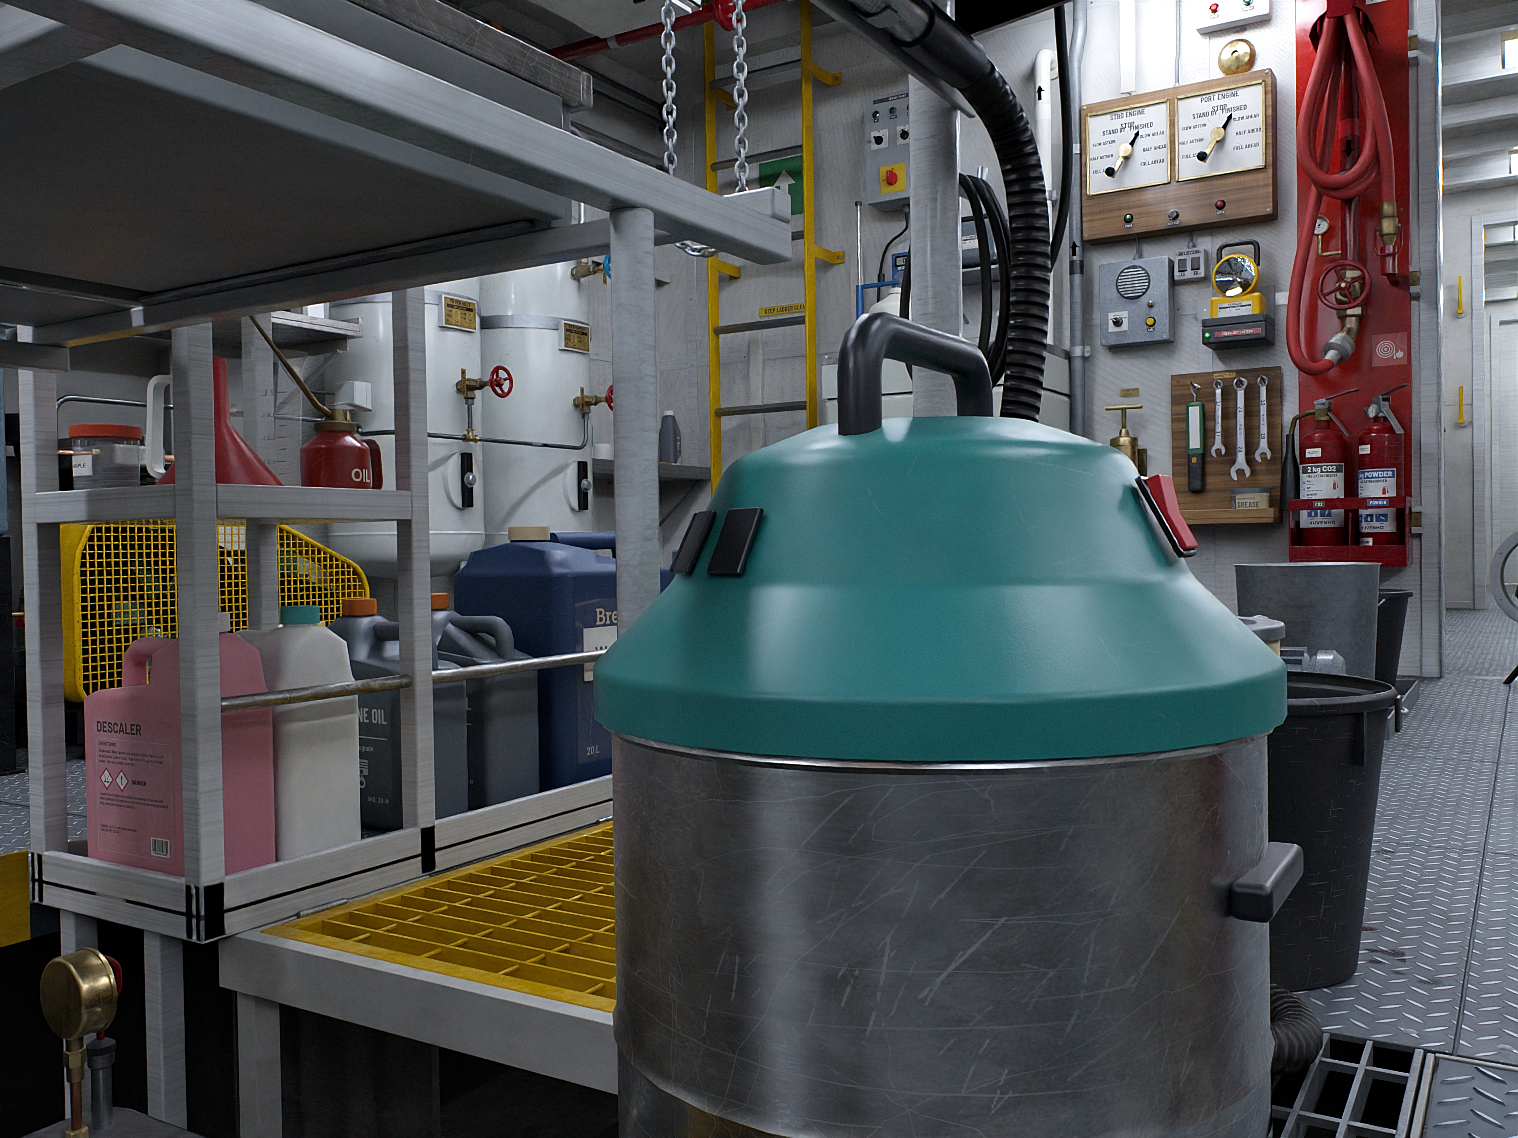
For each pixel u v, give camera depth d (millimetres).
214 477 1242
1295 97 3504
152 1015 1301
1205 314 3639
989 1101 445
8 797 2005
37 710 1373
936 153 1056
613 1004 1053
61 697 1390
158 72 634
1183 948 467
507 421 3516
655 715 492
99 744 1361
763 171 4407
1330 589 2432
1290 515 3356
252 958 1245
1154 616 481
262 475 1344
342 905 1360
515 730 1716
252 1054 1280
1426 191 3330
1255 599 2517
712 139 4318
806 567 492
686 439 4611
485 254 946
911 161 1071
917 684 441
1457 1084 877
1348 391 3345
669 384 4645
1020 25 3910
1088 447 522
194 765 1228
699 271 4564
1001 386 3510
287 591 2839
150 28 449
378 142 755
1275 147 3501
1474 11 4132
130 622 2389
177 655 1310
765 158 4197
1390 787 1904
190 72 650
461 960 1206
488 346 3521
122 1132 997
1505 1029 970
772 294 4405
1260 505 3468
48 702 1378
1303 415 3445
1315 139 3333
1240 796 490
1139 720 446
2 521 2207
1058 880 447
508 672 1609
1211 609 515
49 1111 1887
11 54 532
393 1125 1556
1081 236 3749
